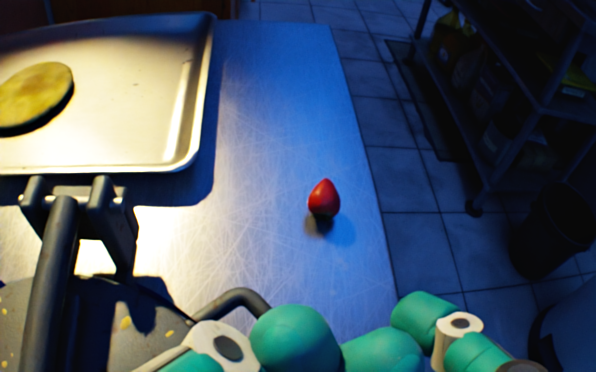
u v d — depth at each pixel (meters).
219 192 0.292
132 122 0.330
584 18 0.701
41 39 0.408
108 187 0.177
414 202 1.425
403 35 2.252
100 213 0.168
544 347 1.000
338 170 0.316
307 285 0.253
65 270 0.157
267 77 0.385
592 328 0.822
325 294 0.250
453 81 1.622
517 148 1.134
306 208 0.290
